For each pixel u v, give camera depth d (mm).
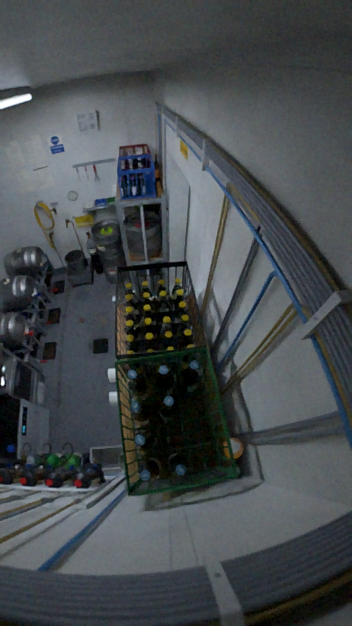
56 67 438
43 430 1988
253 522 296
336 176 220
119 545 278
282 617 86
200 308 1191
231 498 469
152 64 766
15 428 1587
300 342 377
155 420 819
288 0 77
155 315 997
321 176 246
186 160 963
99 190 2339
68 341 2737
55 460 1487
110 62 552
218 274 814
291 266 320
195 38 243
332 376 265
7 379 1746
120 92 1458
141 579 138
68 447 2054
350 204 213
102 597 110
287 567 117
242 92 355
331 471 280
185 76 664
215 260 780
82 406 2301
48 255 3018
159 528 347
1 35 113
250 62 278
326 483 288
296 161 286
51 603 96
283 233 321
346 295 227
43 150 1779
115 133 1803
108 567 206
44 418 2071
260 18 123
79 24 141
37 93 1291
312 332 296
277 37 174
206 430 794
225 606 88
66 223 2559
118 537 313
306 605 90
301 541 149
